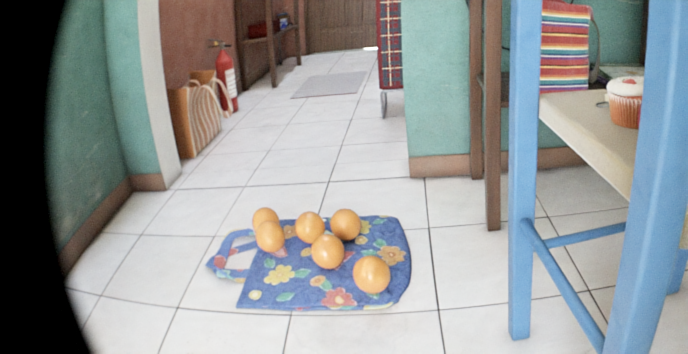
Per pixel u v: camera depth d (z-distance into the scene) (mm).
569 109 564
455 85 1318
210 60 1911
